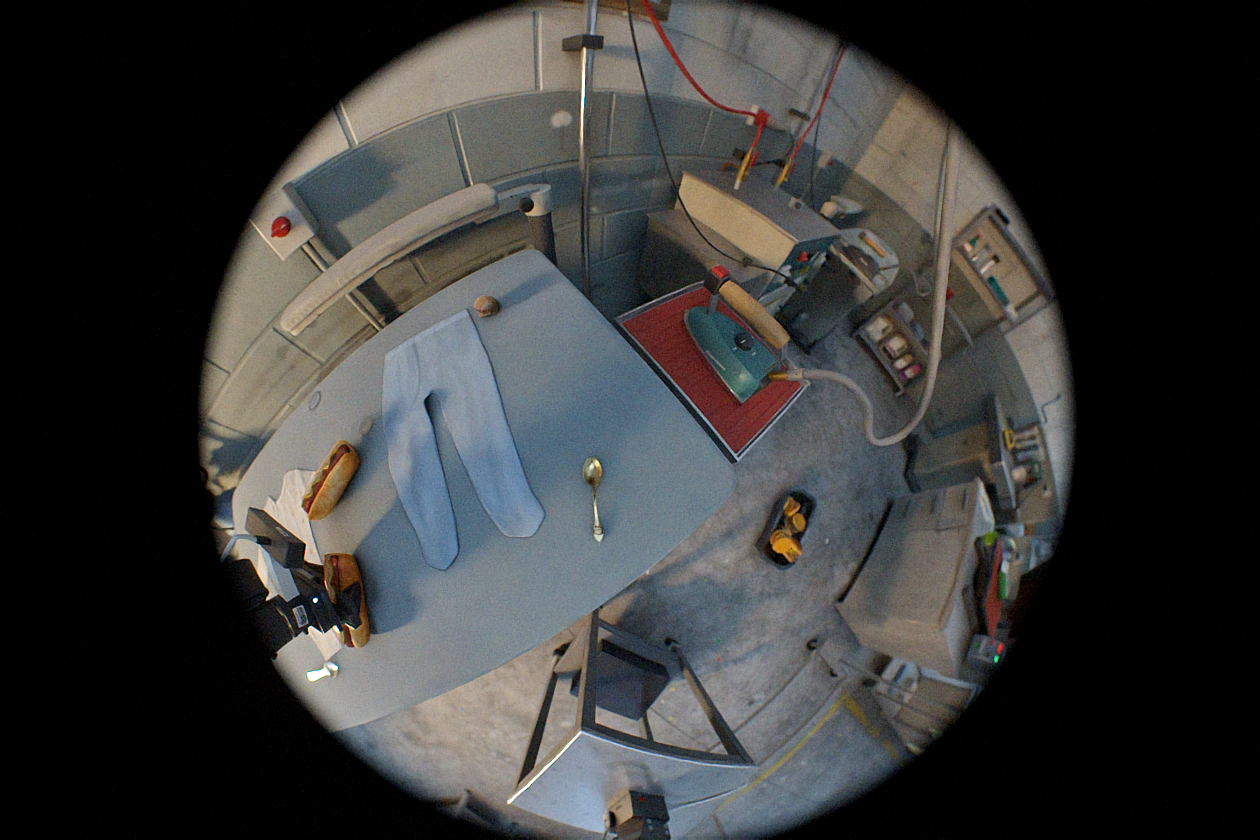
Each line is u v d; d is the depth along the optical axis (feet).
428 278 1.582
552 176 1.529
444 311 1.254
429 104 0.495
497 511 0.934
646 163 1.854
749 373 1.206
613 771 0.668
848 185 3.923
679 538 1.012
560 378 1.190
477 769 1.444
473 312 1.272
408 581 0.751
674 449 1.141
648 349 1.408
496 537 0.906
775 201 2.108
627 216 2.419
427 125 0.610
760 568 3.622
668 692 2.710
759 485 4.136
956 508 2.359
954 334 3.684
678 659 2.459
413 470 0.888
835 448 4.641
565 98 0.929
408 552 0.799
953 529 2.111
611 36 0.531
